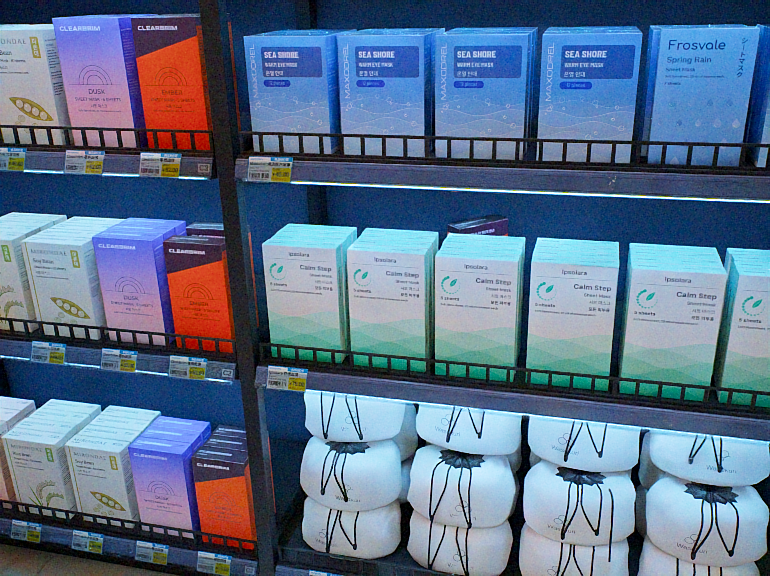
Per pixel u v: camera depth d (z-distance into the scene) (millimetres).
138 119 1209
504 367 1166
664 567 1272
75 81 1196
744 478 1240
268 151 1153
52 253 1328
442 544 1359
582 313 1125
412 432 1538
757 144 962
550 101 1024
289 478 1672
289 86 1108
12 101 1234
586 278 1104
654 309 1093
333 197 1558
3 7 1589
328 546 1421
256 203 1607
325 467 1373
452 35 1028
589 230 1449
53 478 1531
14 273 1369
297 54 1087
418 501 1362
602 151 1030
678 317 1088
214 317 1293
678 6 1273
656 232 1419
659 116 1003
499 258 1130
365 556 1413
